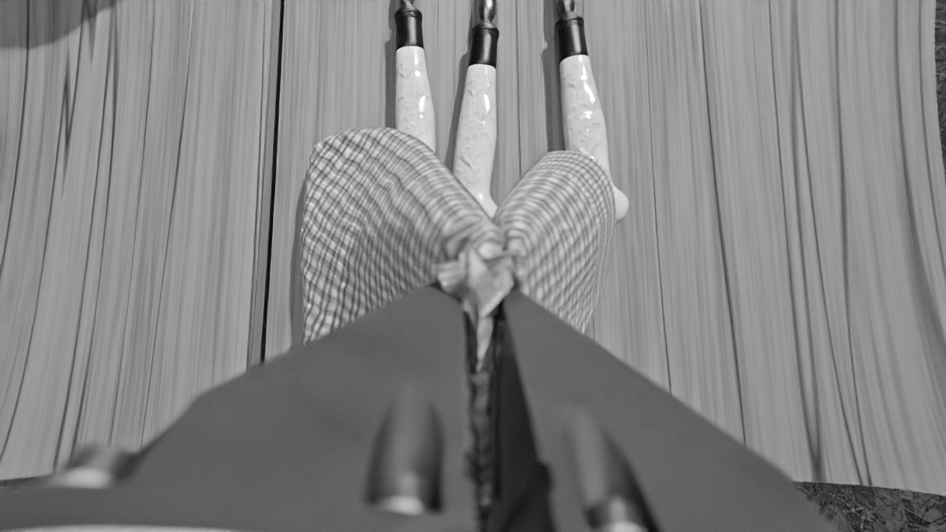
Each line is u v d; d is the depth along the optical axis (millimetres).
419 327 84
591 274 174
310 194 218
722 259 213
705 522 55
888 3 222
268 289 244
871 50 220
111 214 246
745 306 209
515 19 240
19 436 233
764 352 206
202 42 255
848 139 215
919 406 198
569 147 215
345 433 58
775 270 210
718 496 59
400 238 148
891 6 222
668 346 210
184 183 245
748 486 62
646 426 69
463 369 74
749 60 225
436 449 60
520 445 70
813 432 199
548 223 136
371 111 240
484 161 217
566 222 147
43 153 254
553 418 67
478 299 91
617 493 61
